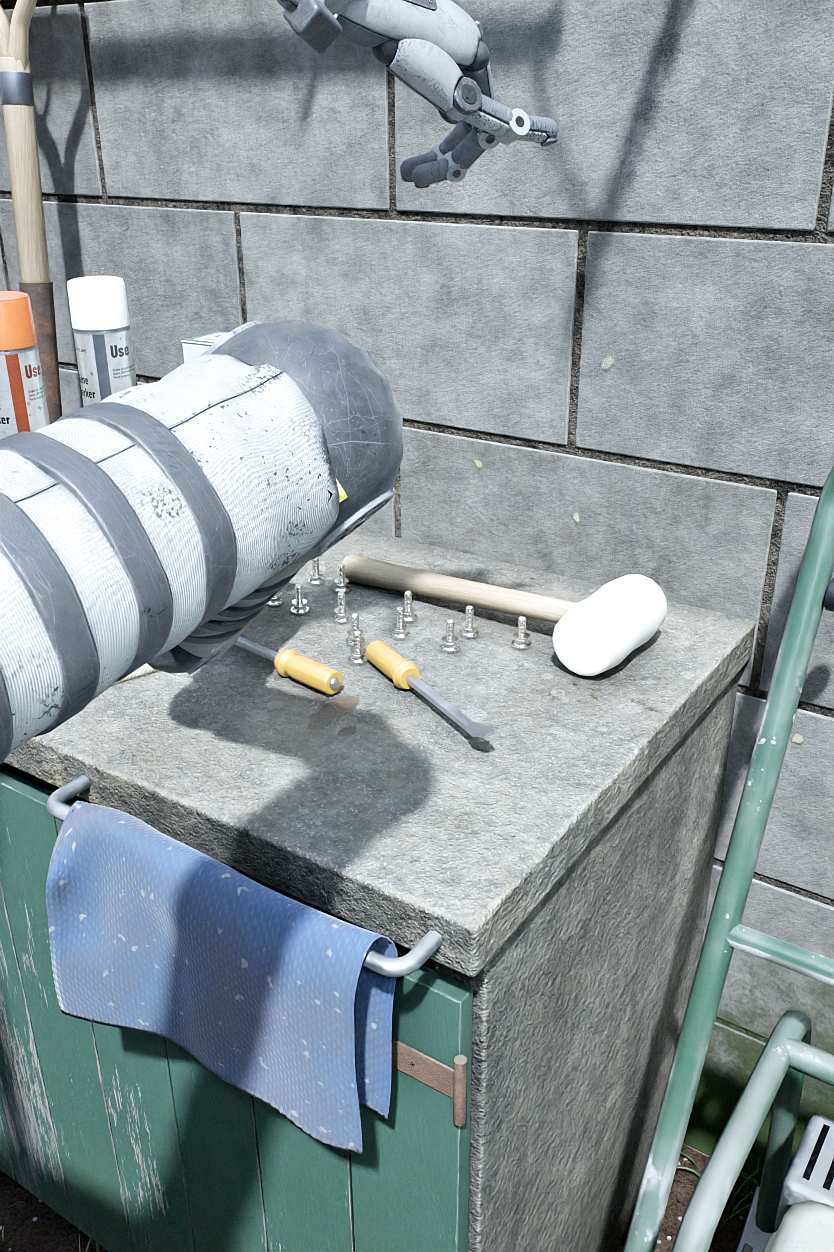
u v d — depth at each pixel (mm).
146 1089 1071
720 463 1075
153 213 1369
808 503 1042
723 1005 1322
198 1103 1022
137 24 1277
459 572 1231
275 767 872
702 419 1069
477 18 1048
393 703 964
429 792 839
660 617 1033
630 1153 1250
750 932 926
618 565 1182
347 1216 947
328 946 708
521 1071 870
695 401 1067
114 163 1376
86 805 846
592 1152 1110
